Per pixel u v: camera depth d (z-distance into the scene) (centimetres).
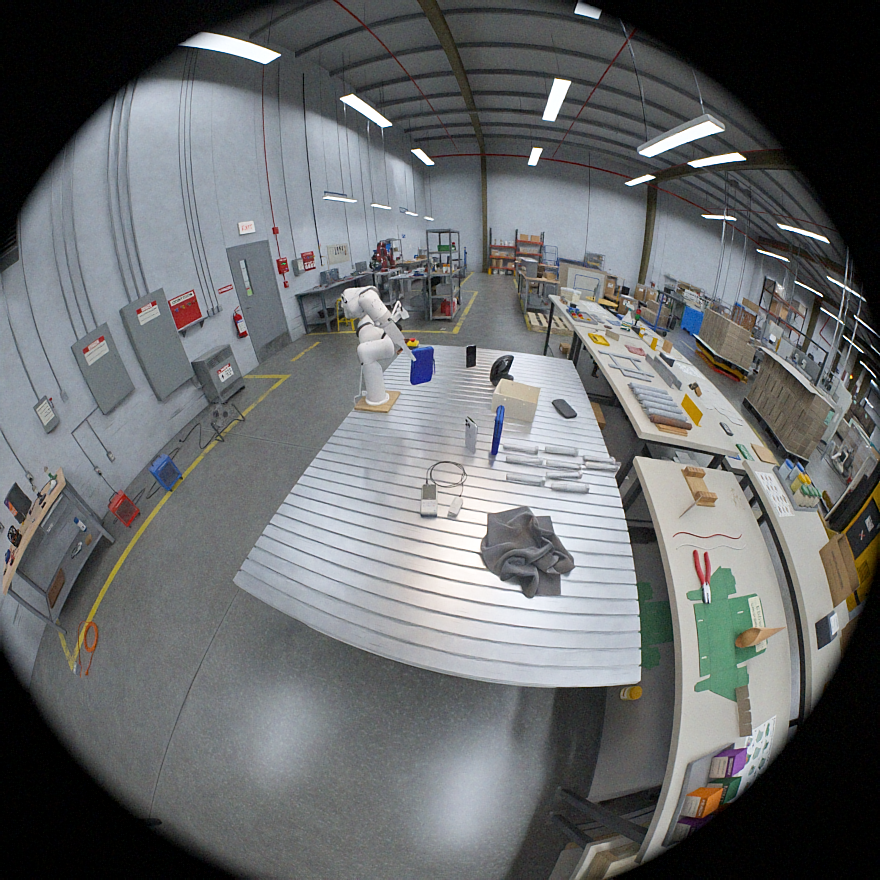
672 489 78.5
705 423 92.3
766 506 52.4
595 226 893.0
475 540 78.3
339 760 66.5
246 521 173.8
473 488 93.5
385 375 162.8
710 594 45.5
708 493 69.0
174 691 72.0
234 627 114.4
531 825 31.5
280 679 96.1
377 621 61.3
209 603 123.1
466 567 73.2
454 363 169.9
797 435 132.4
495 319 503.4
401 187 765.5
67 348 98.0
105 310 133.5
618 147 461.3
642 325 261.2
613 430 198.3
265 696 87.2
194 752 46.1
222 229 249.9
